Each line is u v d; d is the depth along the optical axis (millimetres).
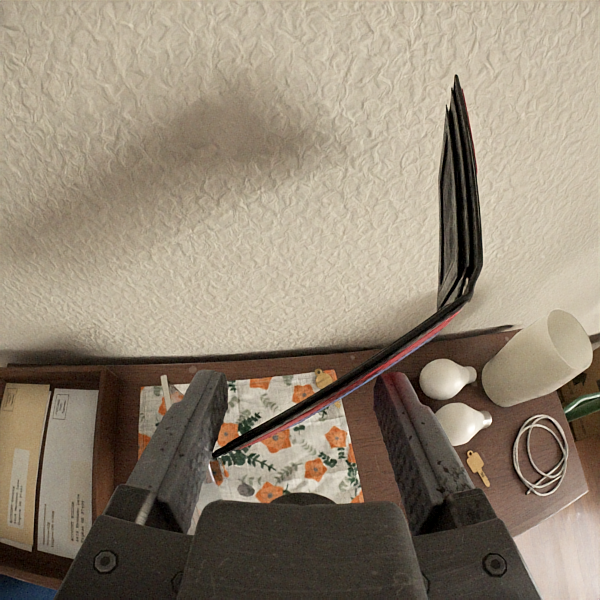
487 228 262
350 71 139
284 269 282
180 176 183
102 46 101
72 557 213
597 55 107
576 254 319
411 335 75
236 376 396
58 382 346
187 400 84
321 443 351
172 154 168
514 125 166
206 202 205
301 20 112
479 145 183
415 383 407
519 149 184
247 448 339
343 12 109
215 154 174
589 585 606
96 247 220
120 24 95
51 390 337
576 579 640
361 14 110
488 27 110
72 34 90
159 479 55
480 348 448
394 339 457
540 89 139
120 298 284
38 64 95
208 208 210
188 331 358
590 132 162
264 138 170
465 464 337
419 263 299
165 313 318
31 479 255
